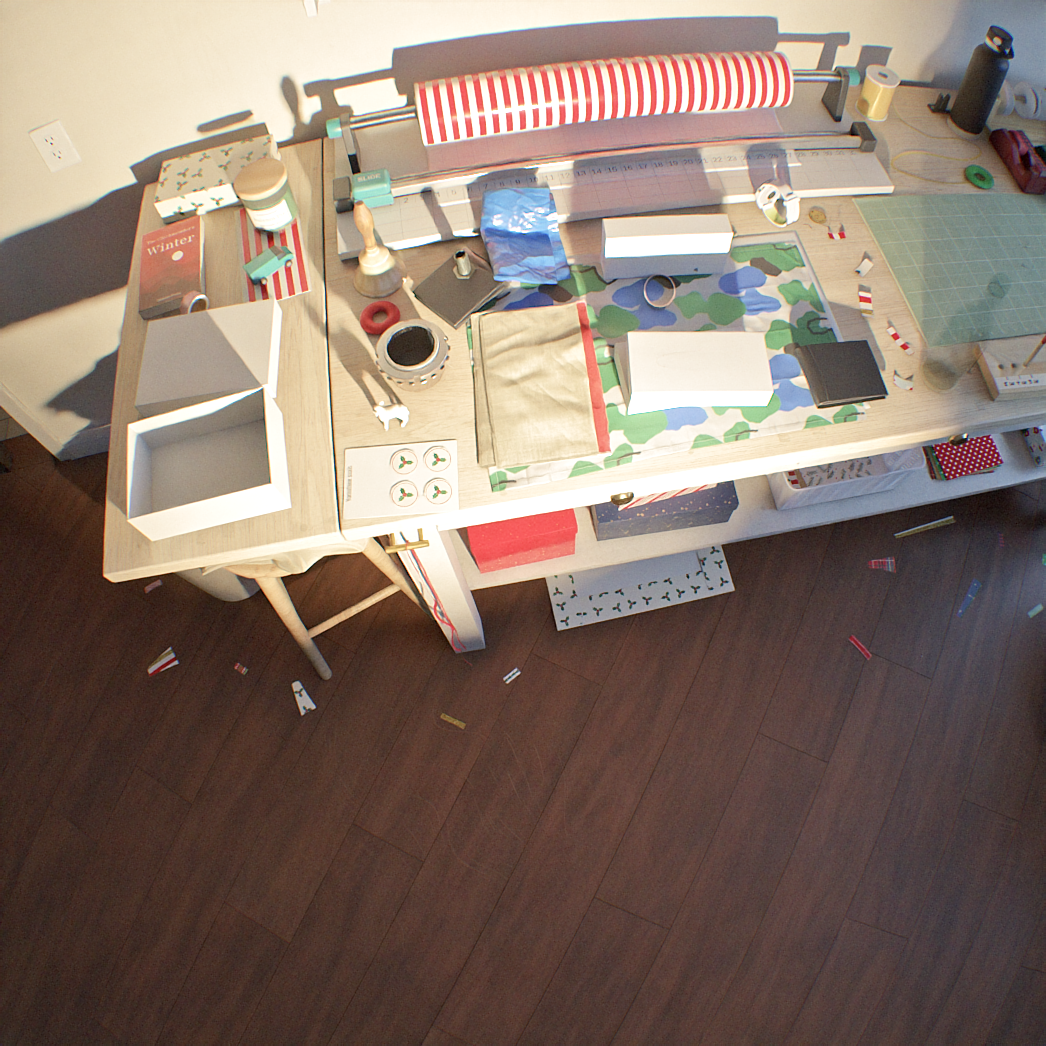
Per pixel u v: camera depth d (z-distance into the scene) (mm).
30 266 1395
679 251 1097
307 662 1849
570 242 1178
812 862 1638
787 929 1581
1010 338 1104
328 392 1087
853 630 1845
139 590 1926
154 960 1558
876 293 1135
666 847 1668
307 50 1138
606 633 1862
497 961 1577
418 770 1748
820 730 1756
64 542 1983
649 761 1744
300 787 1734
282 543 1003
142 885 1633
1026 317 1117
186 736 1779
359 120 1147
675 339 1014
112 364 1772
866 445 1047
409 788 1732
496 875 1654
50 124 1092
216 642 1870
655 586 1897
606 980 1555
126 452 1062
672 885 1634
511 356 1086
